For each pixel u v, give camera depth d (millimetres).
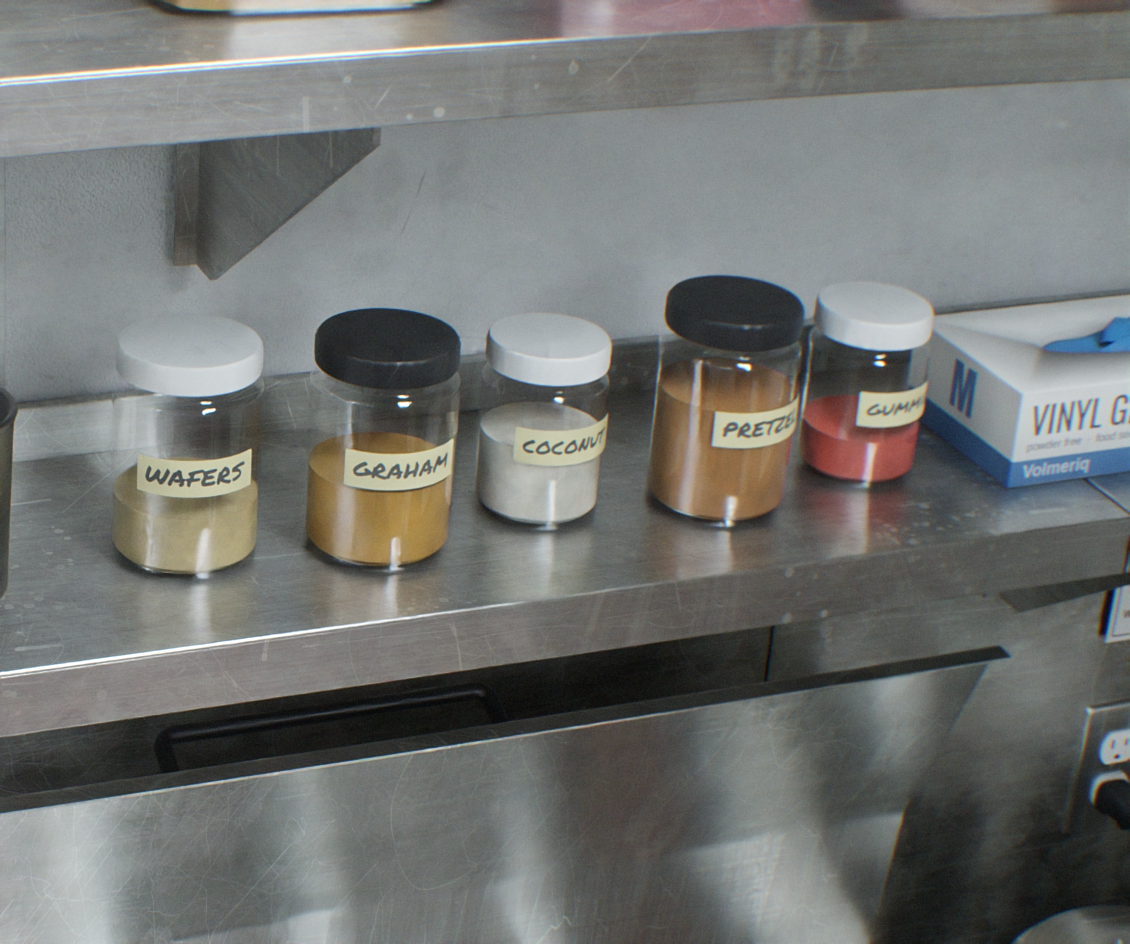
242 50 1377
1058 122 1906
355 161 1468
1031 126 1900
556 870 1976
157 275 1754
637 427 1822
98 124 1357
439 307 1825
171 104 1363
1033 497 1746
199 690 1572
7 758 1868
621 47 1422
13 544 1660
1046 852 2207
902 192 1893
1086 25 1501
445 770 1831
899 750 1982
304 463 1763
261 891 1887
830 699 1899
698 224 1855
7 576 1605
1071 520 1719
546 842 1941
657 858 2002
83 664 1541
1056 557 1721
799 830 2032
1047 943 2044
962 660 1888
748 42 1443
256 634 1571
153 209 1733
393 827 1869
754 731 1903
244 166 1632
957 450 1804
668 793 1936
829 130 1853
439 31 1414
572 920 2010
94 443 1767
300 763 1758
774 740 1921
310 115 1388
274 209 1593
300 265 1781
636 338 1861
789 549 1675
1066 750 2163
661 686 2008
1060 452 1757
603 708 1822
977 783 2148
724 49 1440
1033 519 1719
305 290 1790
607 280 1854
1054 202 1935
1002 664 2100
